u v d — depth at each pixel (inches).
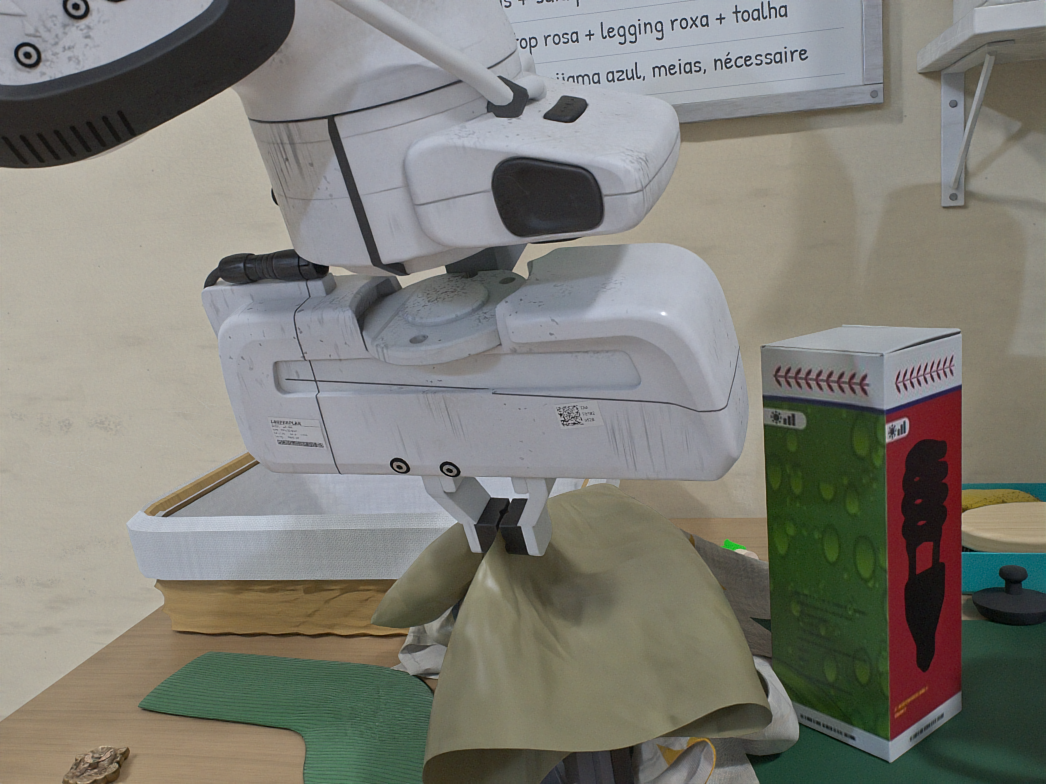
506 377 12.94
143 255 34.11
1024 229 27.98
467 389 13.26
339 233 11.14
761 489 31.08
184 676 22.16
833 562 17.00
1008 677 19.39
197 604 24.59
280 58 10.02
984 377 28.99
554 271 12.69
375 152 10.51
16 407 36.46
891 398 15.73
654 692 13.54
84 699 21.92
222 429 34.79
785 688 18.41
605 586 16.34
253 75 10.11
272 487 32.02
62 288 35.05
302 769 18.31
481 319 12.67
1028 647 20.55
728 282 30.03
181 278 33.97
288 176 11.11
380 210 10.85
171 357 34.66
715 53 28.40
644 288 11.69
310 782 17.68
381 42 10.10
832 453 16.62
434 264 11.73
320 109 10.36
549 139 10.51
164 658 23.75
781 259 29.57
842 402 16.28
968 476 29.64
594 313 11.48
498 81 10.52
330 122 10.39
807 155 28.83
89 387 35.62
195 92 9.54
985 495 27.67
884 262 28.96
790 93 28.08
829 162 28.74
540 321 11.69
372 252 11.12
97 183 33.94
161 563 24.10
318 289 13.70
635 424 12.56
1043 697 18.54
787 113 28.56
